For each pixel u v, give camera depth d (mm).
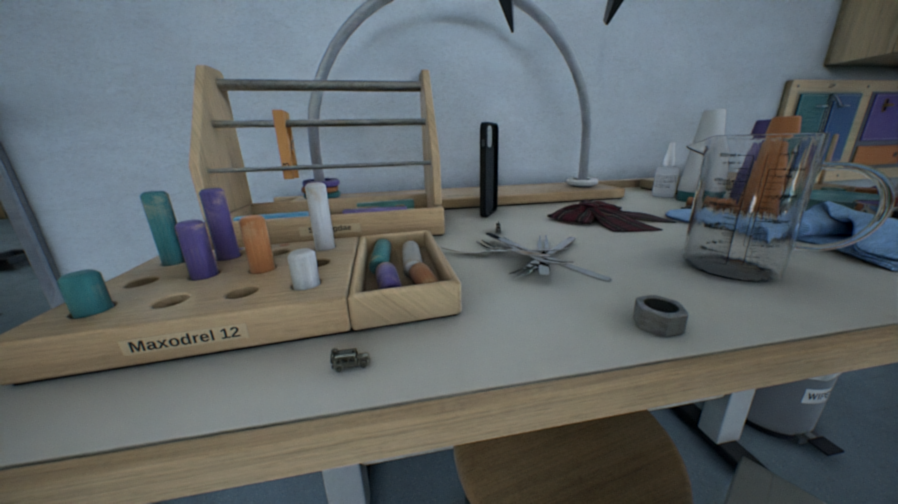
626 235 432
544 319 235
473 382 175
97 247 695
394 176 765
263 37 638
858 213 380
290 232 403
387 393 169
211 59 633
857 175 1005
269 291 224
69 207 664
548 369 184
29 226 647
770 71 864
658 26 773
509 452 431
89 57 598
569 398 168
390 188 772
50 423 156
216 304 207
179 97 642
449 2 678
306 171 726
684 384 181
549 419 170
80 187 657
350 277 248
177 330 191
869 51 799
